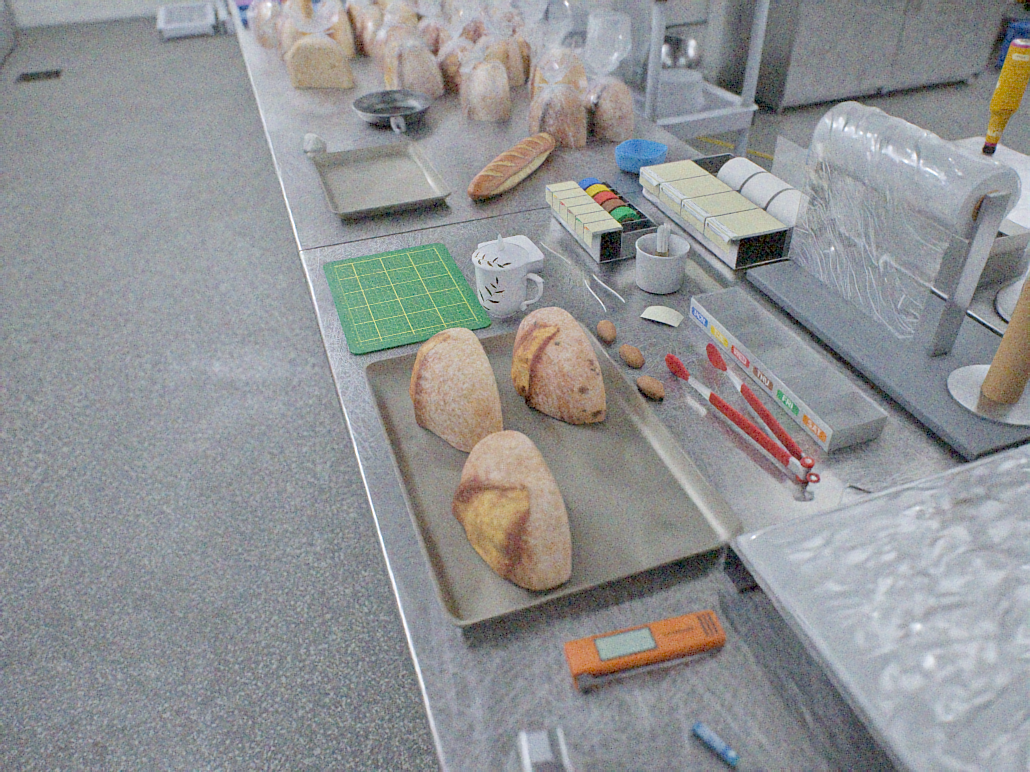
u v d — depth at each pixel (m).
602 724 0.672
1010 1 5.709
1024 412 0.949
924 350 1.067
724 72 5.013
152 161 4.202
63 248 3.390
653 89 2.475
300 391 2.520
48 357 2.714
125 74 5.603
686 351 1.117
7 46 6.144
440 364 0.949
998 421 0.938
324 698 1.652
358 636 1.773
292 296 3.009
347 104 2.075
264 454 2.279
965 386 0.993
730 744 0.655
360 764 1.537
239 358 2.679
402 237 1.433
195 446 2.316
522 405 1.024
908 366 1.038
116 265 3.251
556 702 0.689
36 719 1.630
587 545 0.830
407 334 1.166
